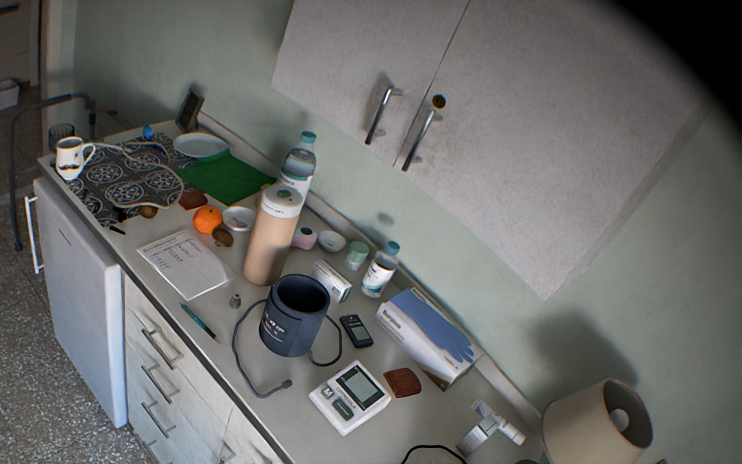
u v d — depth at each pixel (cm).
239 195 131.7
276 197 96.6
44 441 182.8
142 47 144.5
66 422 188.2
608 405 91.6
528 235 70.1
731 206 51.8
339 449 102.0
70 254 132.0
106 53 162.2
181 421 138.9
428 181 78.8
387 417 108.1
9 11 210.7
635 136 45.8
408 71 66.7
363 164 113.9
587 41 41.3
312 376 108.4
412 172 80.2
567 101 50.5
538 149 59.5
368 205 120.9
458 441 109.8
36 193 131.2
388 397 103.8
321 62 77.6
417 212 110.8
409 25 59.9
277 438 100.0
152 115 166.2
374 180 114.5
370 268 117.4
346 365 111.8
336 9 66.5
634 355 85.5
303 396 105.6
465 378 118.9
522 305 102.7
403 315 113.4
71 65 185.6
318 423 103.5
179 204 125.3
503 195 69.3
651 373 83.8
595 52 41.7
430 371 114.6
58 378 195.5
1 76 276.8
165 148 135.4
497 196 70.3
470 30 53.4
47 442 183.0
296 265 123.0
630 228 72.0
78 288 140.8
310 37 74.9
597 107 47.5
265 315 102.9
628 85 41.5
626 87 41.9
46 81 185.2
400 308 114.0
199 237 120.6
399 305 114.4
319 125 115.8
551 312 97.5
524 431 116.3
